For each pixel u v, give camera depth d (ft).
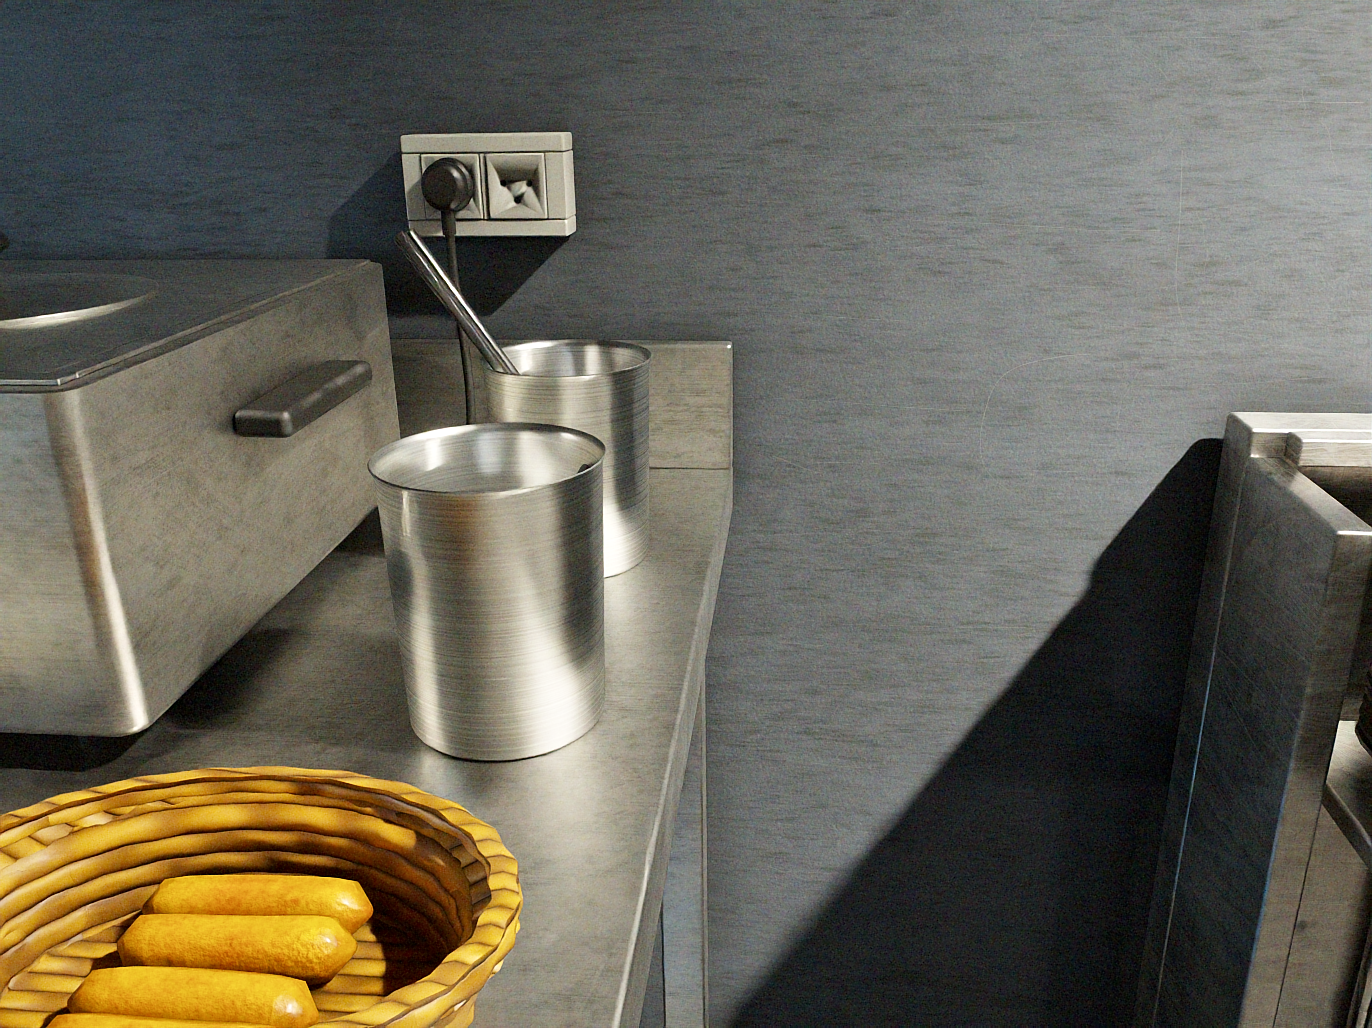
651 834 1.504
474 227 2.752
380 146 2.819
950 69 2.625
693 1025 3.394
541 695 1.644
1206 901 2.864
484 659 1.600
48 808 1.296
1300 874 2.487
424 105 2.774
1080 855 3.325
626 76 2.703
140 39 2.788
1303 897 3.071
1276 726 2.471
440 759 1.682
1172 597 3.018
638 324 2.909
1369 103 2.561
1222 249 2.702
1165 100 2.602
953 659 3.147
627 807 1.561
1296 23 2.521
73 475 1.490
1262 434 2.649
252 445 1.937
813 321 2.861
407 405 2.977
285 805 1.355
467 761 1.675
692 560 2.383
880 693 3.207
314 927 1.215
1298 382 2.791
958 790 3.290
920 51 2.619
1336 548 2.225
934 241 2.763
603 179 2.792
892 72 2.640
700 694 3.002
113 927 1.321
